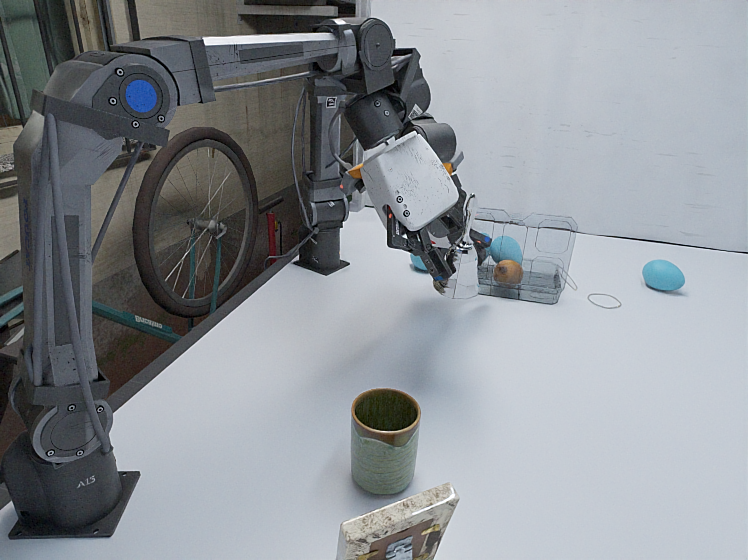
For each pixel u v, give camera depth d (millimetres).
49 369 411
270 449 589
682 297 994
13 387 456
